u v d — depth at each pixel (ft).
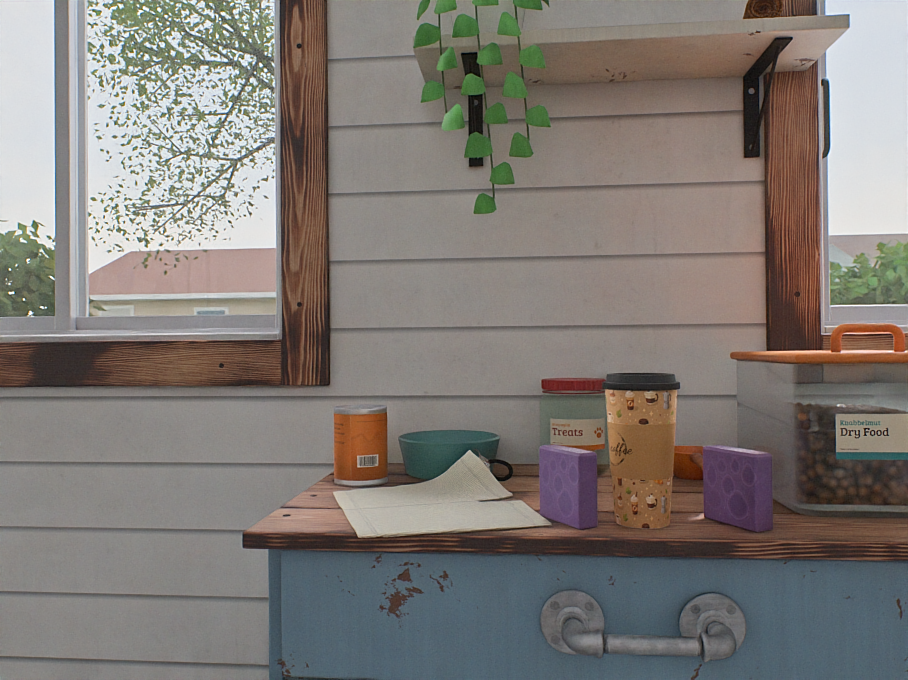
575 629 2.284
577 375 3.880
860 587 2.356
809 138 3.716
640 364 3.849
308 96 3.970
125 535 4.115
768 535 2.397
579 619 2.394
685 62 3.599
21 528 4.175
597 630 2.255
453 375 3.944
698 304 3.823
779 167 3.729
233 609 4.051
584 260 3.882
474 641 2.474
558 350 3.891
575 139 3.891
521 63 3.181
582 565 2.442
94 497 4.135
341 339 4.005
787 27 3.246
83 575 4.137
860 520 2.588
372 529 2.474
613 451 2.552
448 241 3.952
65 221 4.355
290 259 3.972
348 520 2.658
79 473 4.144
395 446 3.971
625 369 3.856
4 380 4.126
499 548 2.419
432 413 3.953
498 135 3.931
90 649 4.130
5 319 4.387
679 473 3.382
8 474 4.186
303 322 3.962
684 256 3.832
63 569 4.149
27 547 4.171
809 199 3.714
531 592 2.457
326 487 3.285
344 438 3.308
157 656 4.091
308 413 4.019
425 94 3.235
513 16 3.516
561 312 3.891
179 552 4.084
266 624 4.033
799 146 3.720
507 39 3.366
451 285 3.949
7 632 4.179
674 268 3.836
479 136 3.167
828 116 3.818
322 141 3.960
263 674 4.032
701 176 3.827
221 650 4.056
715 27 3.277
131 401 4.118
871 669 2.351
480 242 3.936
